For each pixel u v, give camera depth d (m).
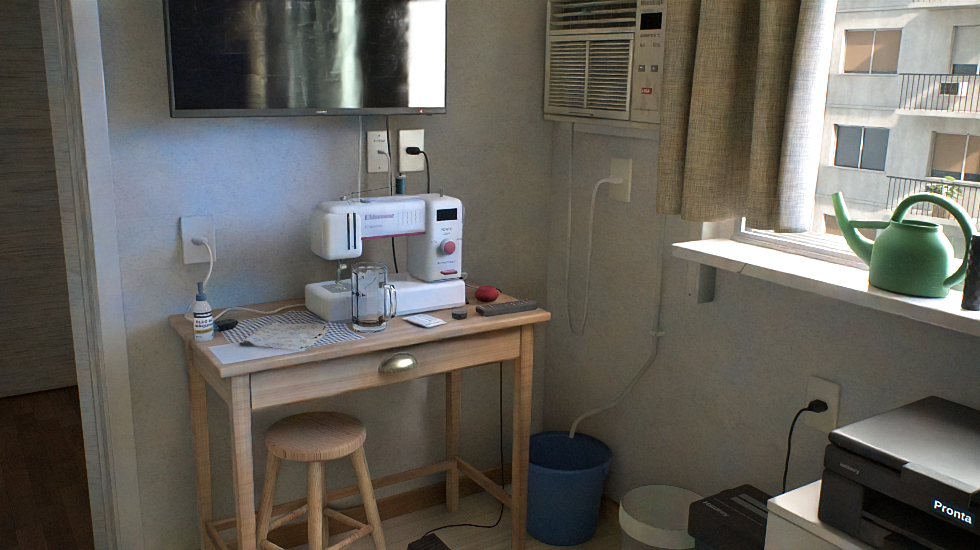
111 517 2.221
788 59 1.643
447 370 2.122
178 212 2.098
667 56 1.817
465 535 2.533
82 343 2.194
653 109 2.144
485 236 2.609
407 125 2.388
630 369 2.482
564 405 2.777
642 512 2.293
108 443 2.121
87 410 2.238
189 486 2.260
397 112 2.259
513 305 2.187
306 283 2.321
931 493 1.226
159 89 2.016
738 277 2.104
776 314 2.019
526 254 2.709
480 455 2.777
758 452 2.114
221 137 2.117
